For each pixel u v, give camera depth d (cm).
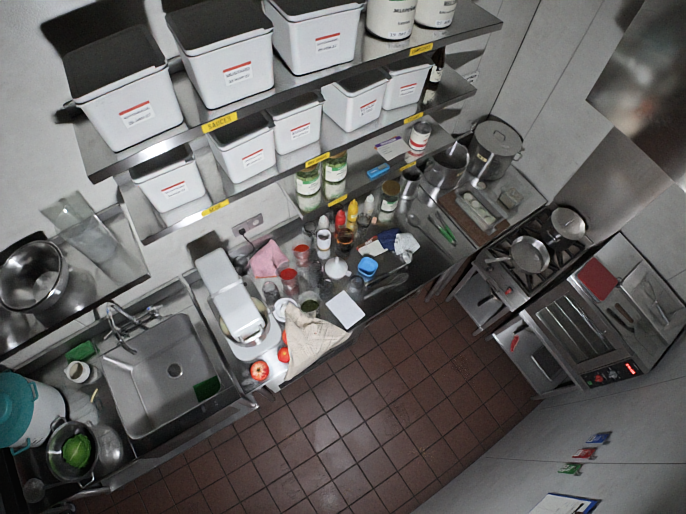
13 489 161.3
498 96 223.4
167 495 219.0
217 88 86.7
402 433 244.7
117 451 153.0
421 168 236.3
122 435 156.5
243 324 141.7
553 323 207.8
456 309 288.2
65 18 71.3
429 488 228.5
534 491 142.0
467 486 202.0
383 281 198.3
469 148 230.1
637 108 95.9
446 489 220.9
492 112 234.6
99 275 116.2
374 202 222.1
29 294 110.0
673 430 105.4
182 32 78.0
